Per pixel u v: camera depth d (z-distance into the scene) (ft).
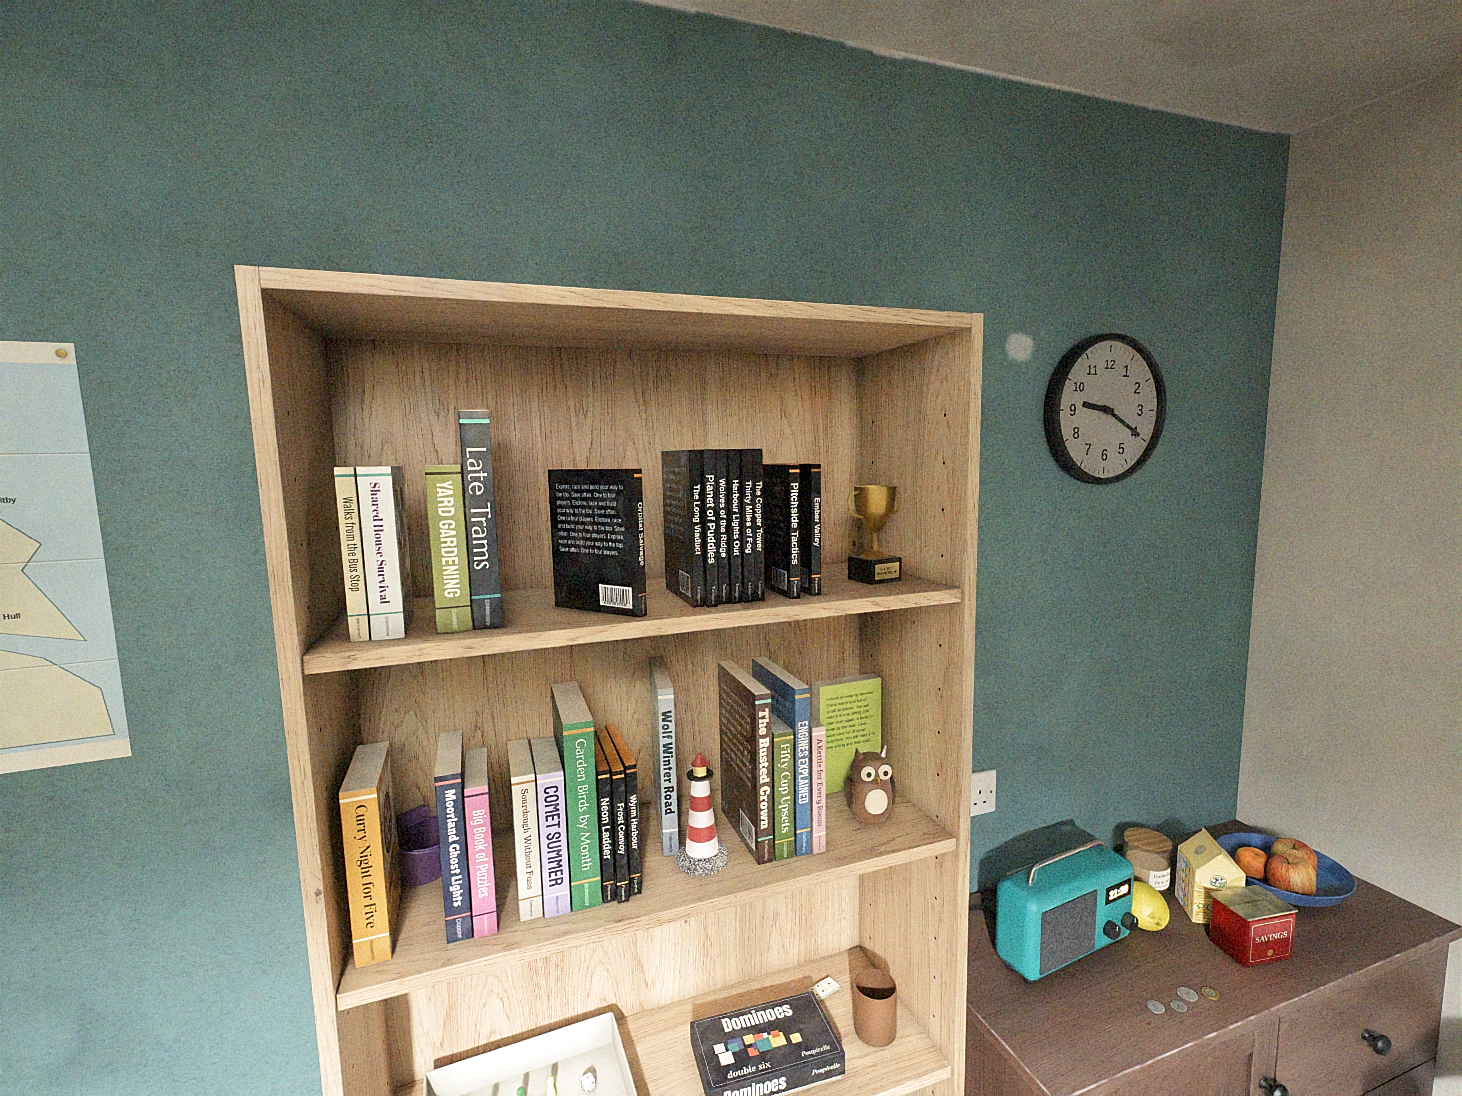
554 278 3.204
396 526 2.336
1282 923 3.826
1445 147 4.021
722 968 3.826
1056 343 4.261
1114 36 3.589
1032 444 4.286
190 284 2.737
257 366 2.020
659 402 3.343
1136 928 3.916
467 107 3.002
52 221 2.575
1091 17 3.427
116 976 2.918
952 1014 3.296
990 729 4.429
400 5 2.875
